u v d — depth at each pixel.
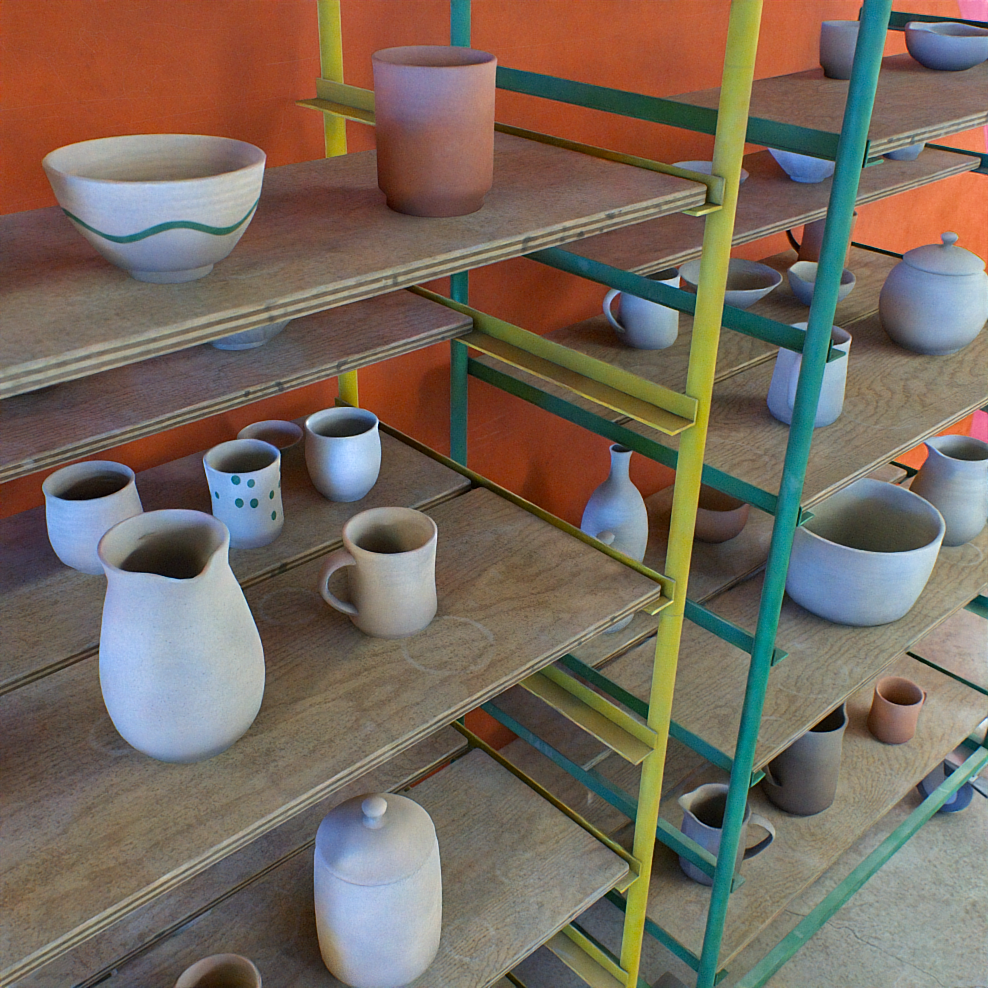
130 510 1.101
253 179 0.667
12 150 1.137
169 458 1.406
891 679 2.118
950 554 1.930
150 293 0.675
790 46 1.965
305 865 1.313
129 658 0.830
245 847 1.335
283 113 1.331
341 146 1.311
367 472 1.231
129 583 0.805
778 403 1.445
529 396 1.531
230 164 0.723
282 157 1.353
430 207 0.822
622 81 1.708
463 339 1.191
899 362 1.633
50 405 0.995
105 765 0.889
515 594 1.104
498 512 1.241
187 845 0.820
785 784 1.911
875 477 2.164
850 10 2.048
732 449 1.384
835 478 1.324
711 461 1.355
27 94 1.126
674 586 1.121
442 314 1.210
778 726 1.539
